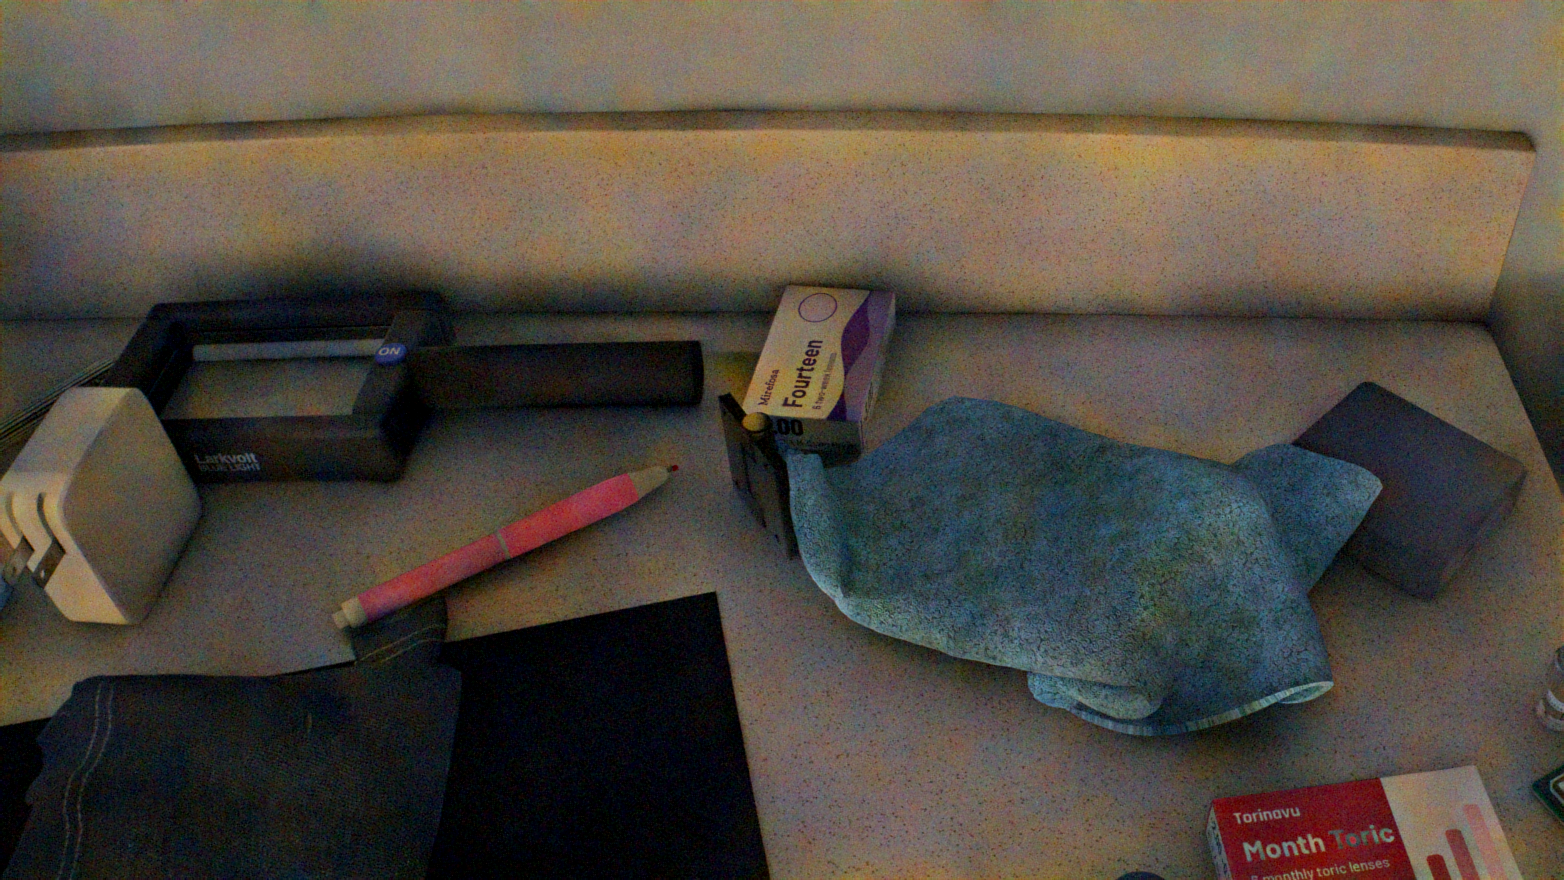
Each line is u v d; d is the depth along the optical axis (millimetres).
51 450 438
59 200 563
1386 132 601
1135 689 460
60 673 455
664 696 470
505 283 617
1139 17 568
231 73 552
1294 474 537
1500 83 597
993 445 555
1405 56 586
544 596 502
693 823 433
